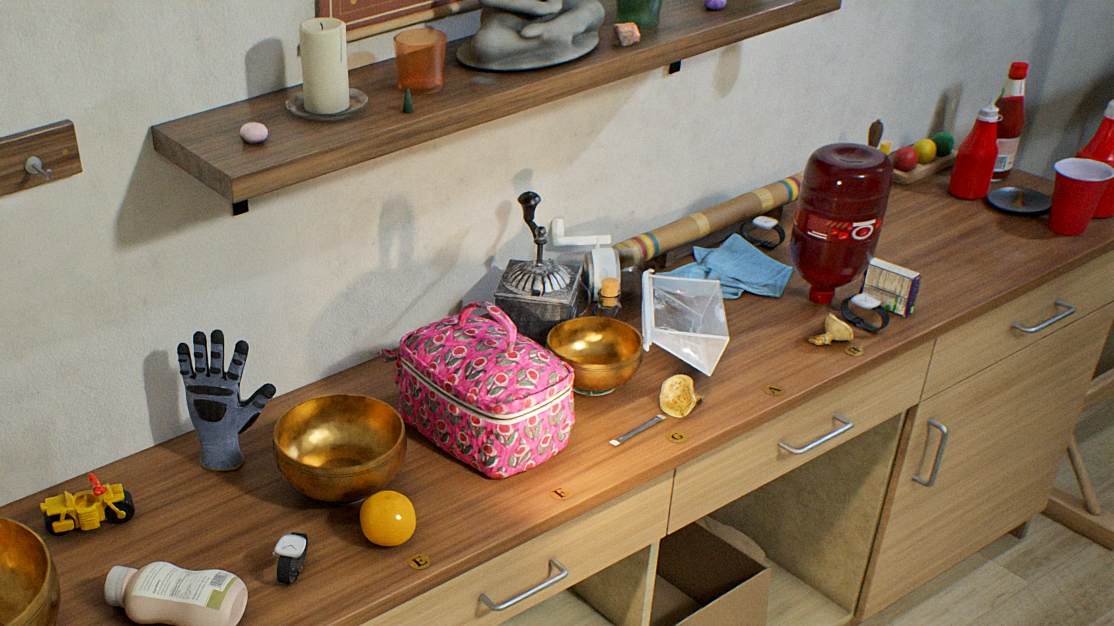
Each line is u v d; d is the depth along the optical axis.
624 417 1.888
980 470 2.427
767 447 1.956
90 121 1.611
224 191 1.528
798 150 2.436
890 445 2.233
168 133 1.628
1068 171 2.254
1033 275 2.148
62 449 1.833
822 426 2.017
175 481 1.835
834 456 2.356
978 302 2.088
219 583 1.557
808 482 2.437
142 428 1.894
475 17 1.863
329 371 2.045
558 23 1.722
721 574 2.424
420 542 1.684
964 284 2.139
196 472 1.849
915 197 2.420
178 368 1.877
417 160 1.934
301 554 1.614
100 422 1.847
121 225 1.708
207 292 1.839
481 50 1.701
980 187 2.374
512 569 1.742
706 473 1.896
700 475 1.889
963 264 2.195
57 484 1.849
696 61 2.163
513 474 1.779
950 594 2.642
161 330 1.827
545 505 1.730
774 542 2.581
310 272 1.925
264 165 1.520
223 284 1.848
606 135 2.131
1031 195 2.377
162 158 1.693
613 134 2.139
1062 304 2.245
